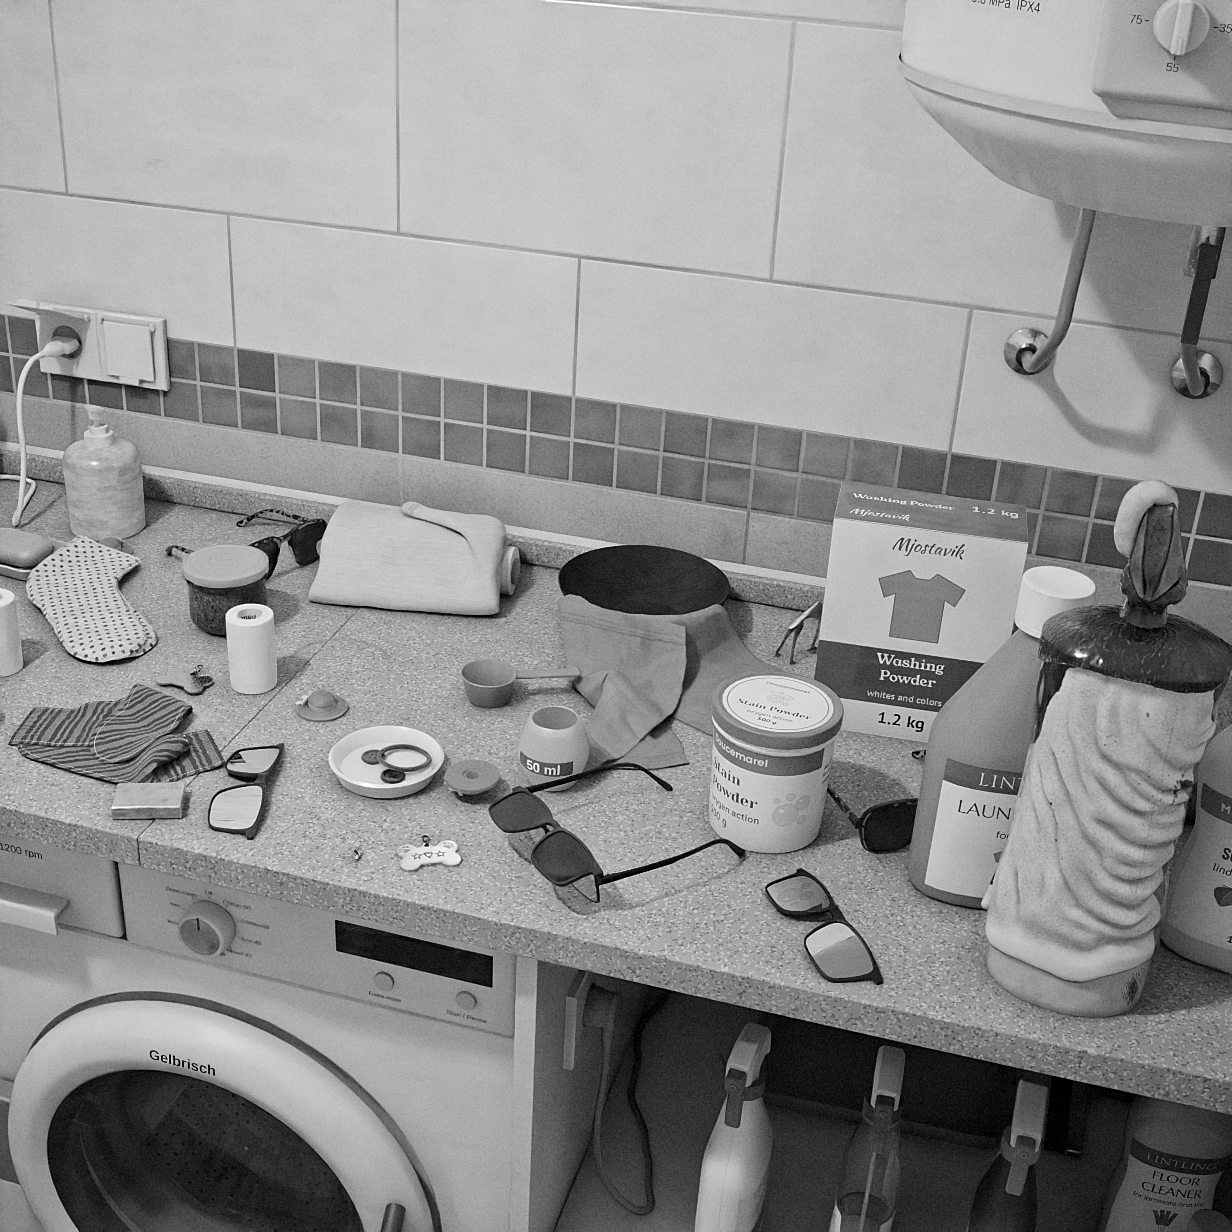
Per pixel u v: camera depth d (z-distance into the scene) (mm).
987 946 1213
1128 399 1529
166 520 1825
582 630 1562
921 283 1535
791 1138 1613
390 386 1742
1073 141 1047
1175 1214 1450
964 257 1513
